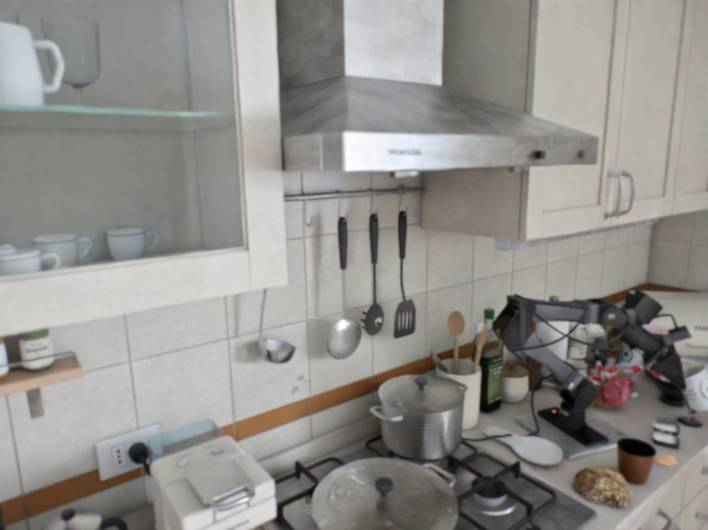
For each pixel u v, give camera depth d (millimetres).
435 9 965
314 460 1246
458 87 1199
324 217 1176
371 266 1290
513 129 823
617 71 1228
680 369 1245
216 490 762
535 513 1017
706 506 1434
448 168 713
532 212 1106
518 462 1144
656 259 2247
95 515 847
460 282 1507
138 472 1004
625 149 1312
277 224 731
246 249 712
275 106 700
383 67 912
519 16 1045
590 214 1257
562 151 877
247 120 678
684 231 2142
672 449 1267
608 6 1174
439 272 1444
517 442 1291
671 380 1252
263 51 677
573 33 1108
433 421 1133
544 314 1254
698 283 2126
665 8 1339
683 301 1933
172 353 1007
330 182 1171
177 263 652
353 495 897
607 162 1267
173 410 1027
